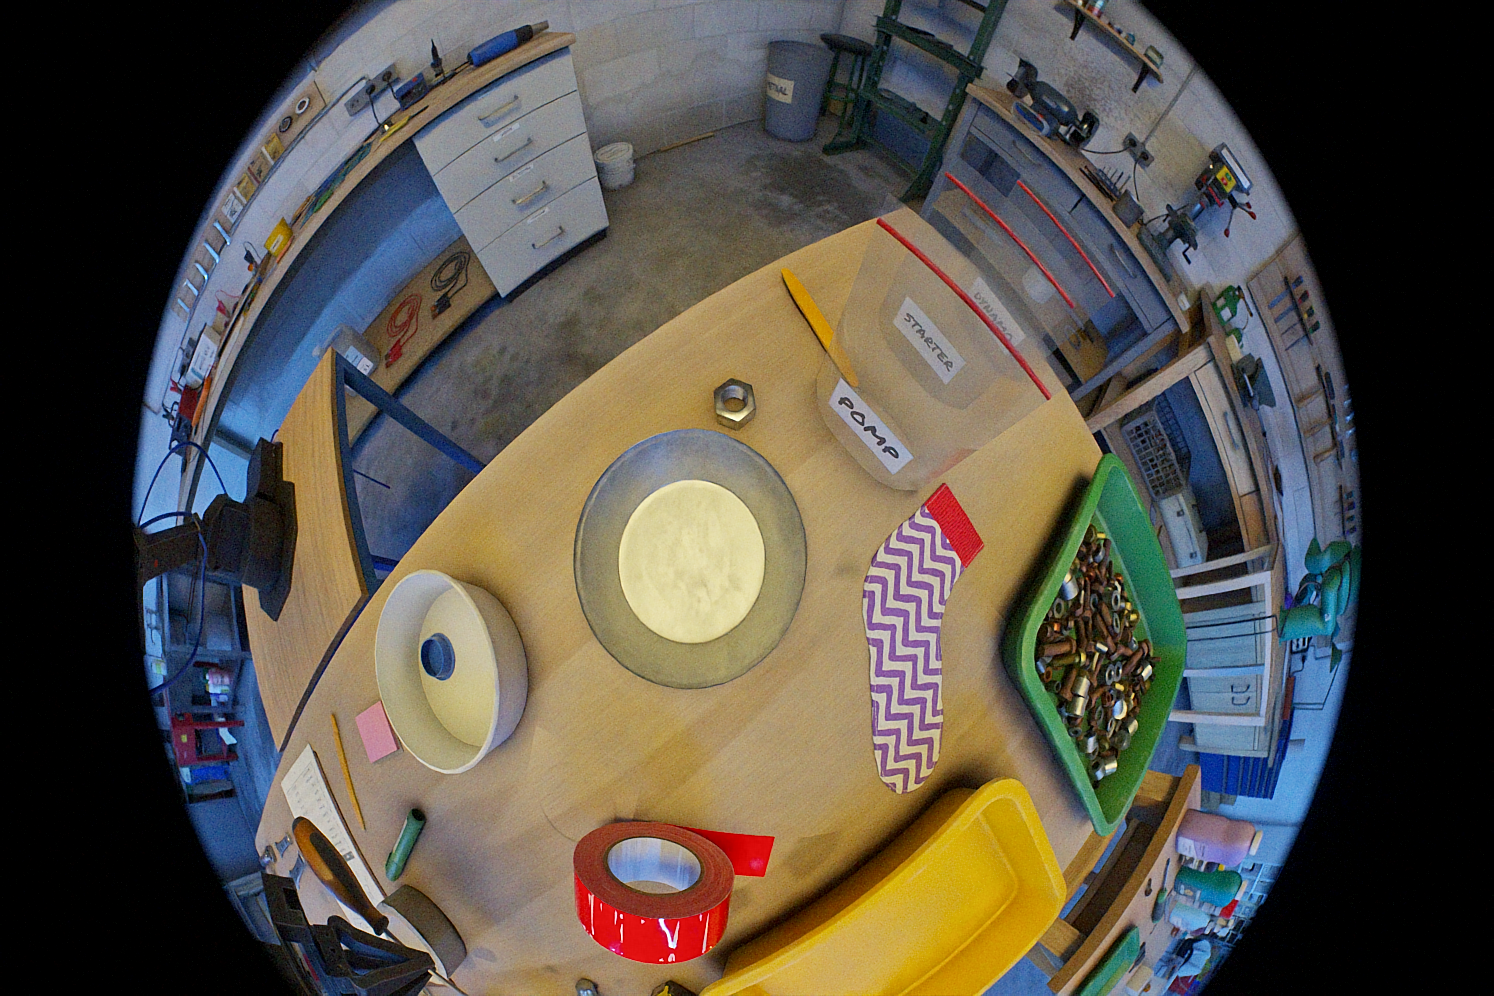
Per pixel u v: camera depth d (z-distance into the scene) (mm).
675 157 1464
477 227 827
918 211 1493
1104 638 259
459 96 397
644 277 1286
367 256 797
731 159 1476
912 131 1415
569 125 745
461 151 565
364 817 192
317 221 308
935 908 221
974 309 146
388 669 196
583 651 253
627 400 288
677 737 246
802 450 289
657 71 1034
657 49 915
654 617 250
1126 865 303
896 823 241
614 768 238
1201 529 909
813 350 307
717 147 1498
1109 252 726
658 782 239
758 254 1337
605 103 1061
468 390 1163
